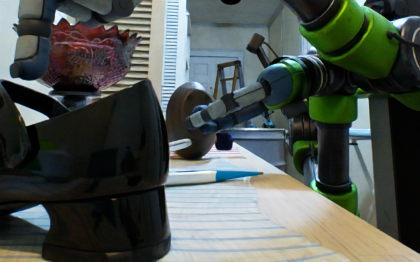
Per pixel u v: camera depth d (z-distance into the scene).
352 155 2.858
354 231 0.213
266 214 0.251
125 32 0.779
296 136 0.964
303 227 0.221
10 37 0.876
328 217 0.245
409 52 0.475
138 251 0.156
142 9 1.453
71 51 0.716
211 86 6.409
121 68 0.793
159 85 1.400
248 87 0.470
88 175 0.159
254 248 0.178
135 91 0.177
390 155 0.998
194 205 0.272
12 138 0.176
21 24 0.213
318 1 0.430
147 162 0.168
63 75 0.729
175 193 0.318
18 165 0.173
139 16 1.445
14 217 0.234
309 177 0.836
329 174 0.593
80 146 0.164
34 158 0.171
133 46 0.828
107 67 0.756
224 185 0.353
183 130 0.580
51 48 0.711
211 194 0.313
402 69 0.478
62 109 0.229
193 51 6.489
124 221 0.157
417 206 0.932
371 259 0.169
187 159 0.628
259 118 6.361
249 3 5.513
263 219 0.232
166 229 0.172
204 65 6.481
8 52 0.869
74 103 0.773
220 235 0.199
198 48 6.530
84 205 0.158
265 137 3.299
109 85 0.816
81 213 0.158
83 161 0.161
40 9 0.216
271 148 3.317
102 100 0.173
